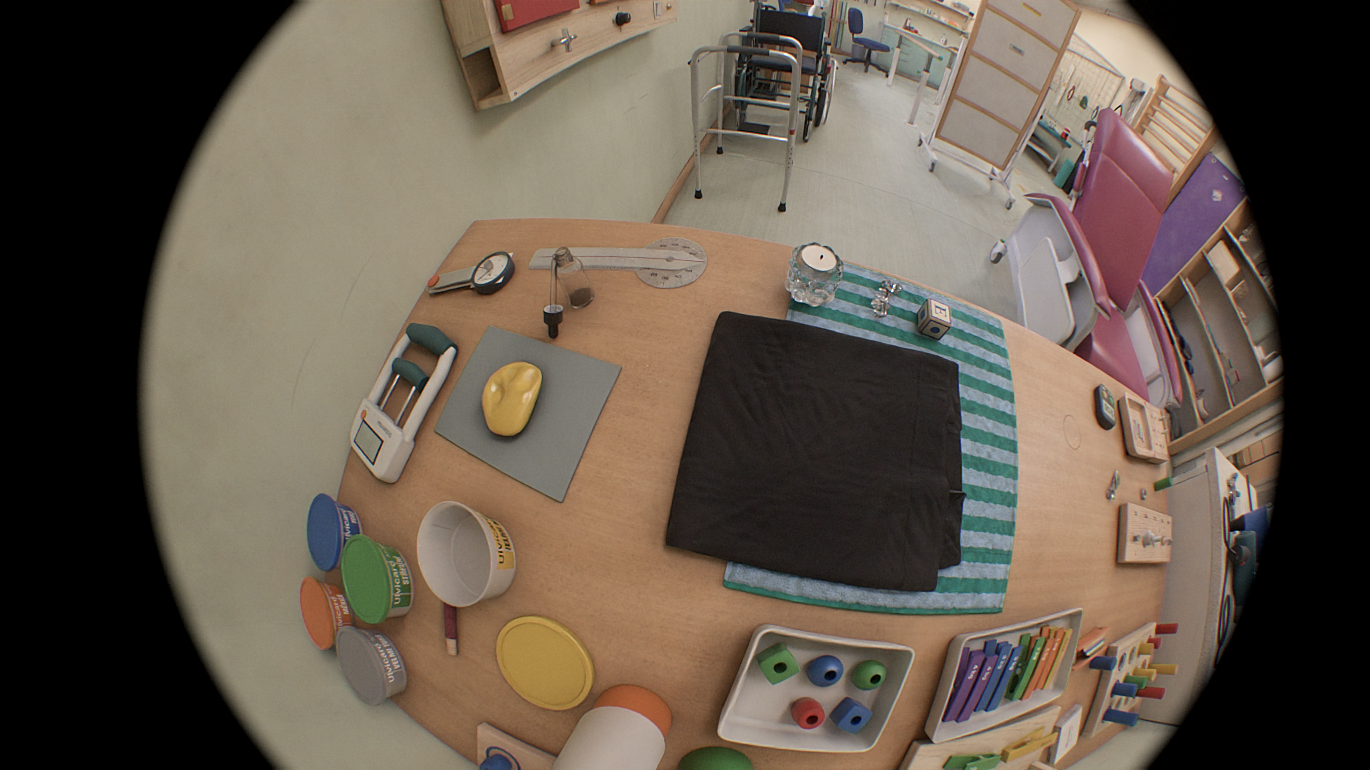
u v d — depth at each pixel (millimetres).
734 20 1409
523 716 221
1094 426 337
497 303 414
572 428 344
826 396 346
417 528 296
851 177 1702
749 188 1613
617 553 300
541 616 271
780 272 425
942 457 323
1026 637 226
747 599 284
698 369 372
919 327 381
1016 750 133
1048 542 279
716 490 310
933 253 1469
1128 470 299
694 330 391
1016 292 1144
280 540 175
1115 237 623
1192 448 700
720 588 288
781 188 1619
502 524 306
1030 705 172
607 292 414
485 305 414
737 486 313
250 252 104
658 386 365
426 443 337
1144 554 210
